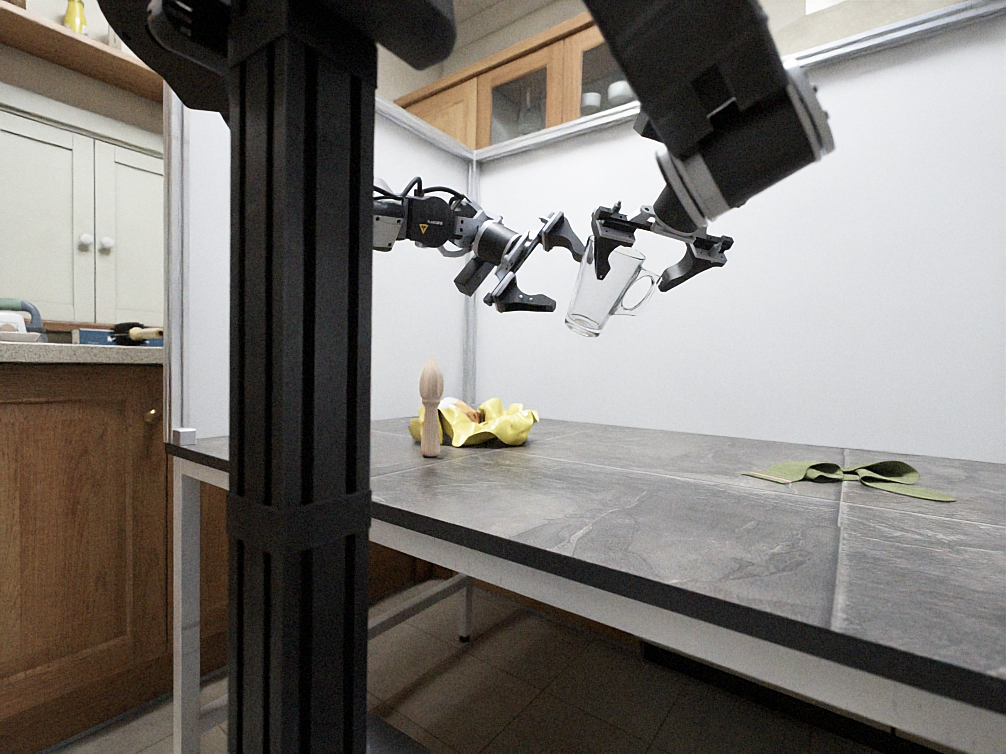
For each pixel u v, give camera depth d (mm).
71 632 1056
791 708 1245
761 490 628
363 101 298
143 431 1147
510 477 668
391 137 1271
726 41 232
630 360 1250
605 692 1323
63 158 1458
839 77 985
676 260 1178
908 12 1172
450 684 1341
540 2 2280
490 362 1514
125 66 1428
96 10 1497
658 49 240
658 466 765
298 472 272
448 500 550
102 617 1099
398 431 1079
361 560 311
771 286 1061
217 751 1095
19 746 1044
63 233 1464
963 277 881
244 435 298
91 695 1139
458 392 1528
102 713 1158
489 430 878
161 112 1643
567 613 1656
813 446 1002
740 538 449
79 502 1059
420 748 525
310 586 284
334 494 292
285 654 270
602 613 392
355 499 303
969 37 872
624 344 1258
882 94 945
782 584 355
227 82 391
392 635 1574
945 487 668
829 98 995
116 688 1178
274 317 267
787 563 393
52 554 1026
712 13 227
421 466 725
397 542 533
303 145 267
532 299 657
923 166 911
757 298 1077
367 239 305
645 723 1212
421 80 2570
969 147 874
